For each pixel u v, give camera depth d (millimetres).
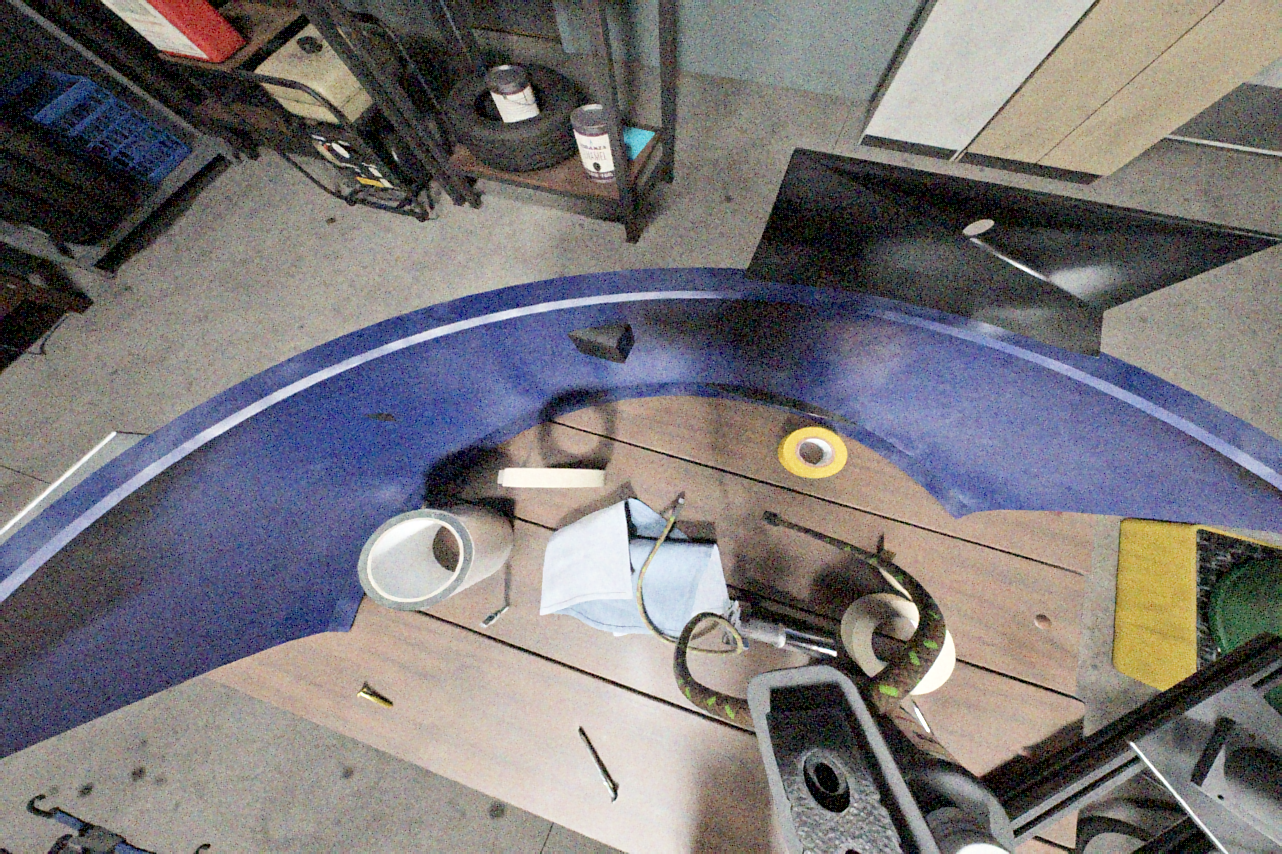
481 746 277
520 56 1795
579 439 351
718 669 289
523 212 1476
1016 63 1155
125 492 141
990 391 226
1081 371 146
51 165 1135
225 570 232
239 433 186
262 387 152
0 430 1224
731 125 1608
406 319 162
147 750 932
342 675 293
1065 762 259
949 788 184
